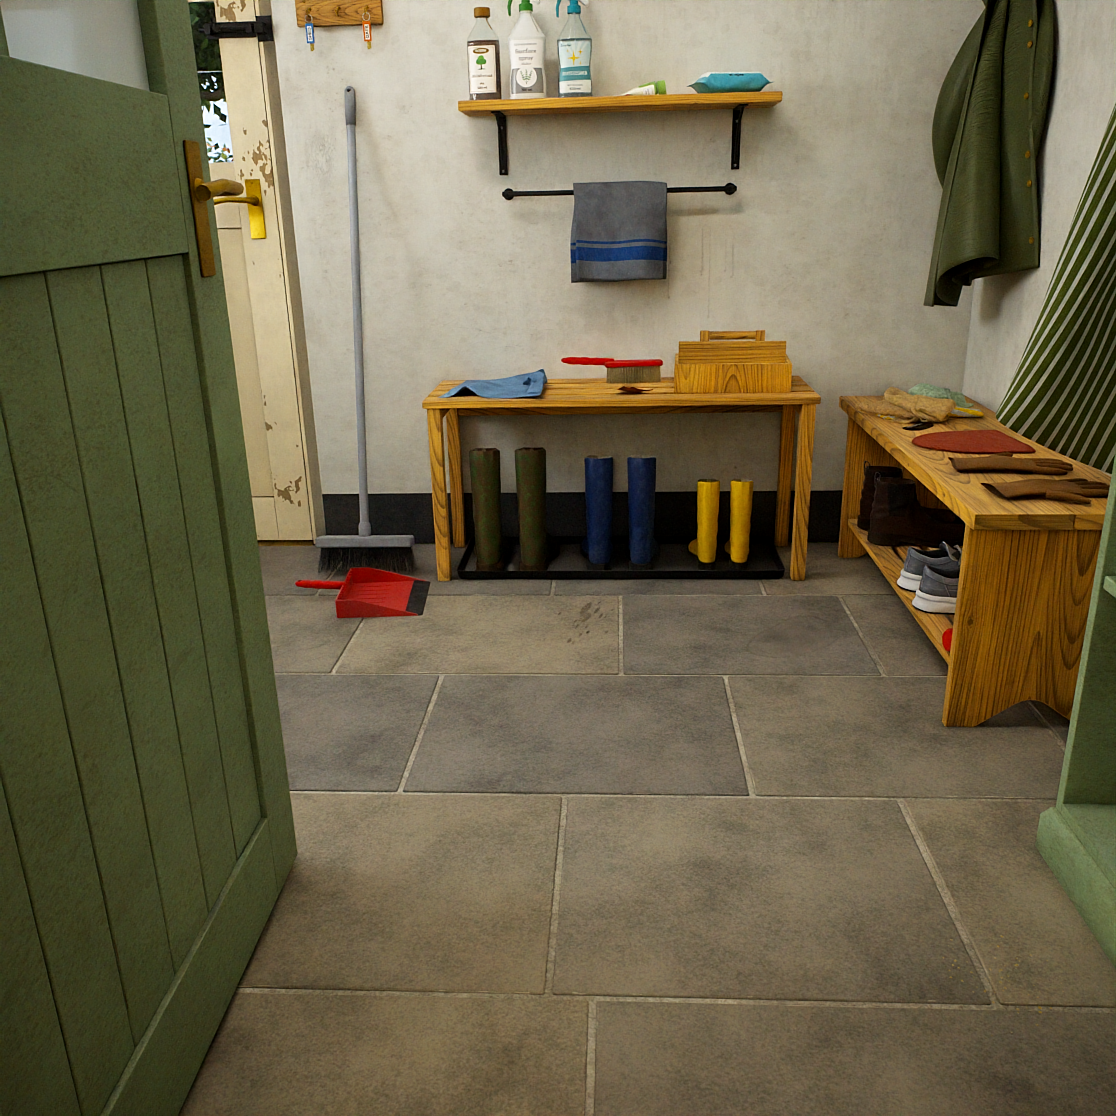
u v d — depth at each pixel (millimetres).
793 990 1327
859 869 1562
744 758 1886
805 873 1555
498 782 1820
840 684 2154
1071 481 1904
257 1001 1330
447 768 1869
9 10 871
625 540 3054
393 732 2001
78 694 953
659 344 2873
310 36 2619
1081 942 1399
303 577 2853
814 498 2999
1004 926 1433
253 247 2844
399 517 3091
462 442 3001
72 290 948
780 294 2808
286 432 3021
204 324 1245
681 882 1542
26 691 867
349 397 2974
